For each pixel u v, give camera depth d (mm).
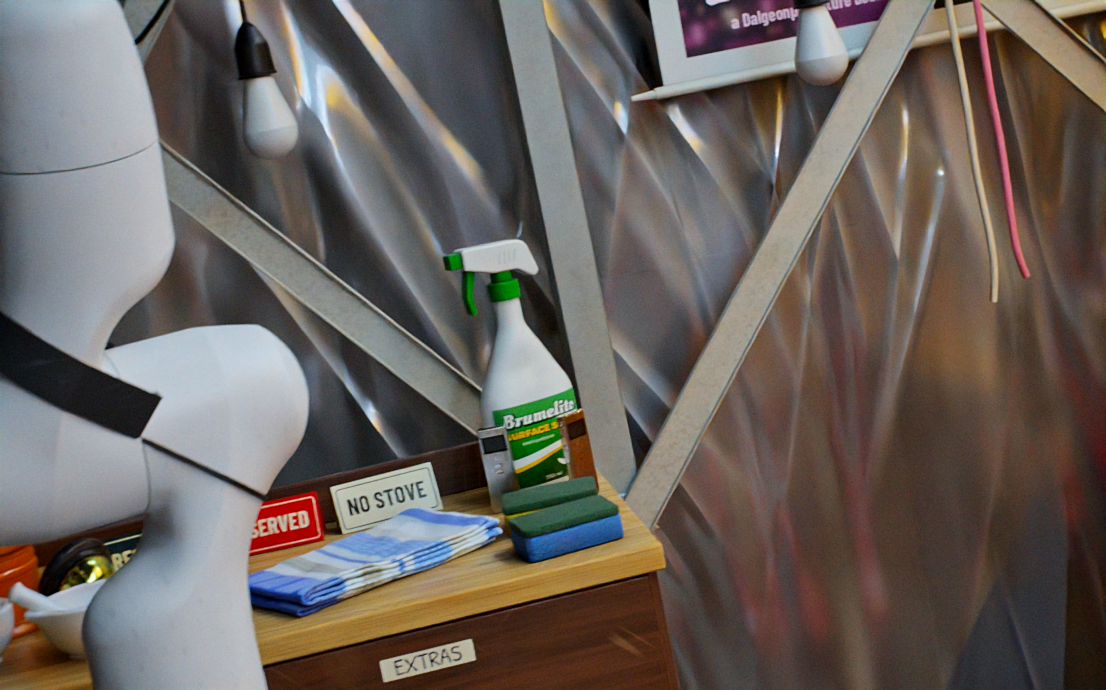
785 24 2282
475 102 2542
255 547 2065
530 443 2057
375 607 1772
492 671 1788
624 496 2257
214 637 1278
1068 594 2752
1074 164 2677
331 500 2137
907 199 2647
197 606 1270
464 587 1778
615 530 1829
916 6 2229
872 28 2298
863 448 2664
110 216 1196
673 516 2634
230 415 1274
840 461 2661
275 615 1814
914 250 2657
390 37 2515
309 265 2171
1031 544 2734
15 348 1211
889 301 2660
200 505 1272
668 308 2599
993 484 2715
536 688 1796
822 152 2233
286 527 2070
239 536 1293
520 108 2193
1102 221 2693
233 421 1276
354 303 2184
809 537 2667
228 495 1277
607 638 1801
